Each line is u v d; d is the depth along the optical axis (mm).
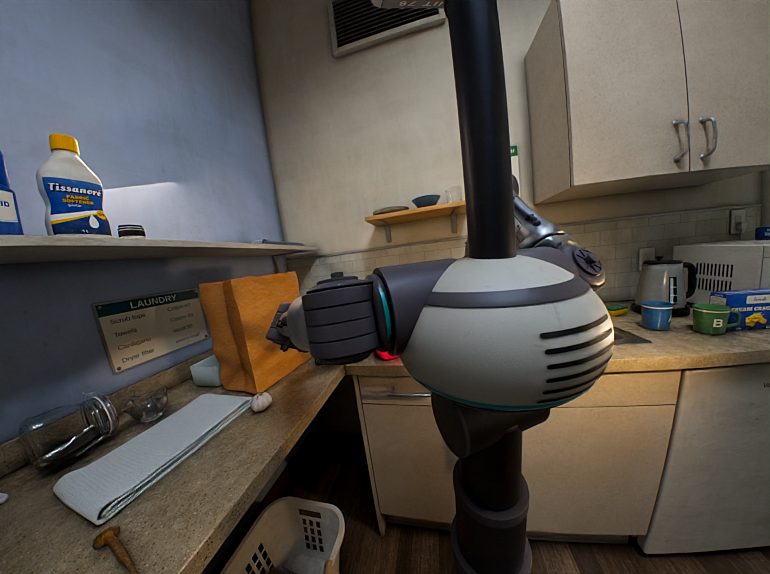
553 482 710
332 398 1523
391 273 236
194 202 866
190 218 847
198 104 893
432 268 247
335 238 1335
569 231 1057
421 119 1118
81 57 523
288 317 260
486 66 202
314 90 1206
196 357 810
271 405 569
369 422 825
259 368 636
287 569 798
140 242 495
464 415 255
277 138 1303
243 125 1140
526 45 959
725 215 892
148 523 288
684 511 626
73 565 225
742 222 872
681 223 942
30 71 425
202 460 405
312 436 1515
